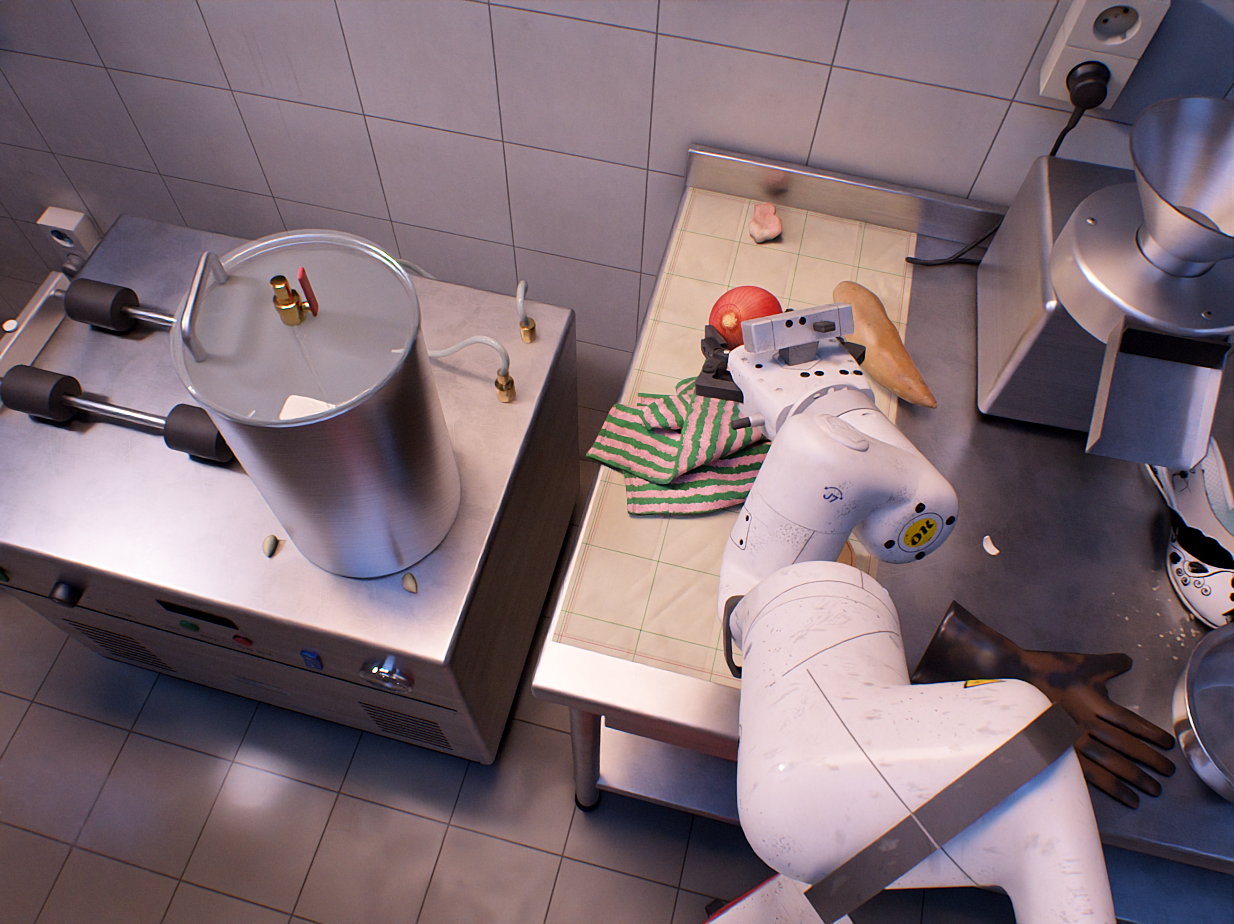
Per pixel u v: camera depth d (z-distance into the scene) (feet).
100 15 3.924
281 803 5.059
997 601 2.961
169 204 4.957
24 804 5.007
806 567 1.586
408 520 3.255
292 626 3.417
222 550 3.548
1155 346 2.564
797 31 3.206
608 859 4.962
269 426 2.531
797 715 1.286
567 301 4.820
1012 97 3.208
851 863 1.184
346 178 4.435
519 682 5.445
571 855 4.967
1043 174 3.040
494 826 5.032
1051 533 3.090
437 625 3.419
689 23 3.286
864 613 1.483
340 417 2.571
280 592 3.468
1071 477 3.204
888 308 3.565
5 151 4.910
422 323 4.133
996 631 2.909
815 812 1.202
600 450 3.196
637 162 3.901
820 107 3.446
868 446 1.973
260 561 3.529
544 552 4.895
